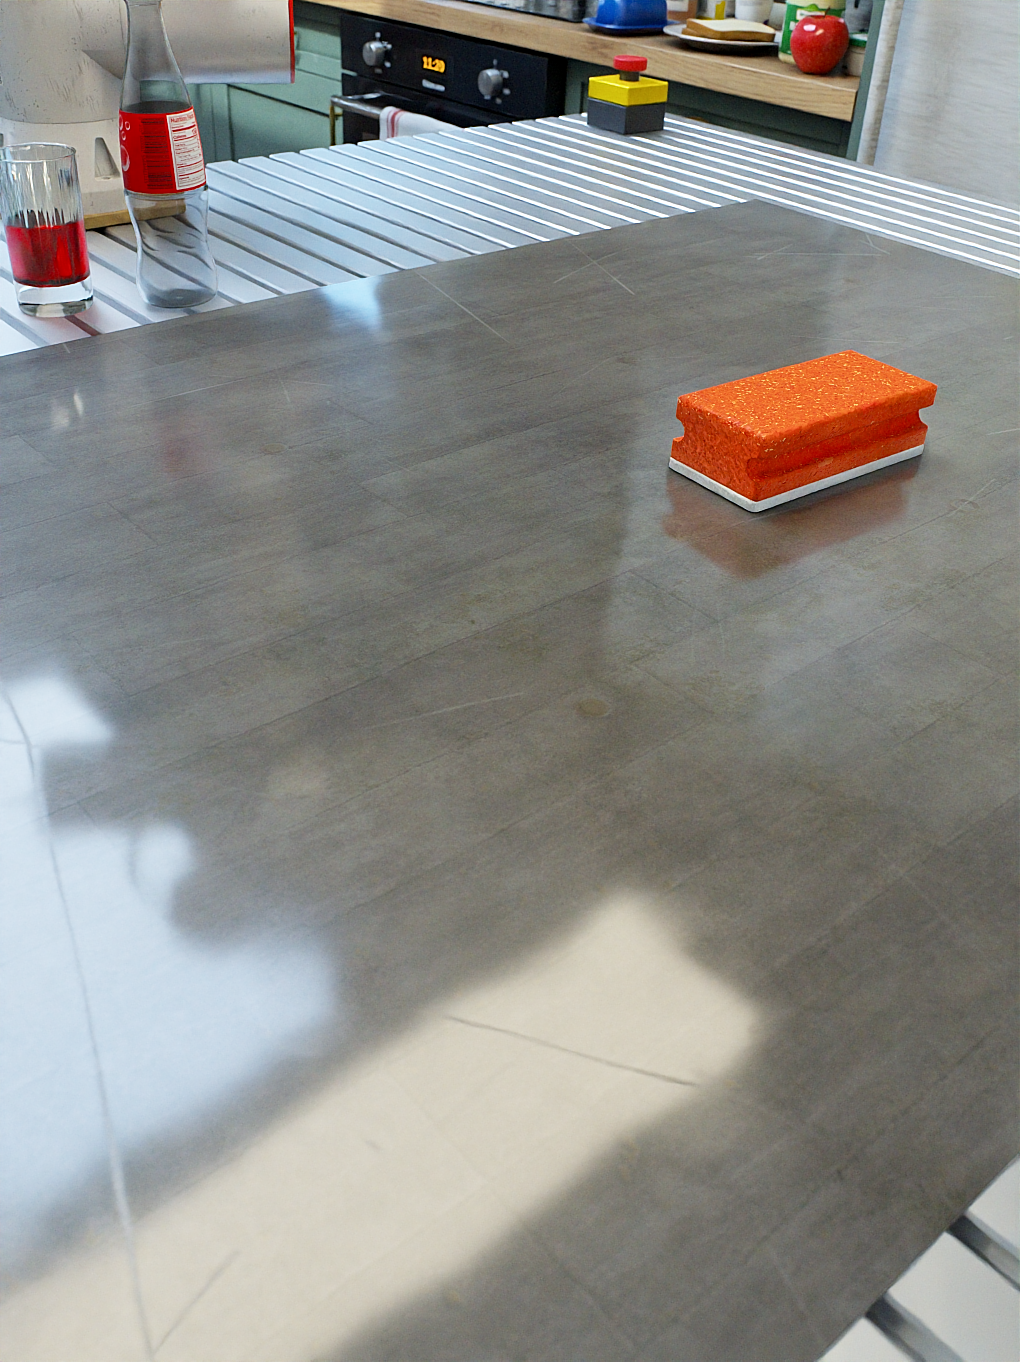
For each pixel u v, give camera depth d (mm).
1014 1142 367
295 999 401
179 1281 322
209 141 3004
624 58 1472
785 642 585
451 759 504
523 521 672
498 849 462
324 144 2668
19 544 630
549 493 700
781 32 1936
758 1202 348
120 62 1039
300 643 567
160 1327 312
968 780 506
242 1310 317
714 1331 317
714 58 1811
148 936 420
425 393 810
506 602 603
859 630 596
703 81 1823
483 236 1115
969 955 428
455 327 913
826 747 520
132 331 882
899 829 480
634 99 1468
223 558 627
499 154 1376
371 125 2444
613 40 1921
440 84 2251
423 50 2253
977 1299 327
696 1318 320
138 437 739
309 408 783
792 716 537
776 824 479
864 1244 338
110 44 1023
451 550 643
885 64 1505
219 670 548
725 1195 349
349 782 489
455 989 407
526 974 413
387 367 844
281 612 588
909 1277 332
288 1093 371
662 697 545
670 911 439
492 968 415
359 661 558
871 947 429
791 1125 369
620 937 428
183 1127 360
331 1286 323
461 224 1140
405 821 472
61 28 1007
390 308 941
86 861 447
